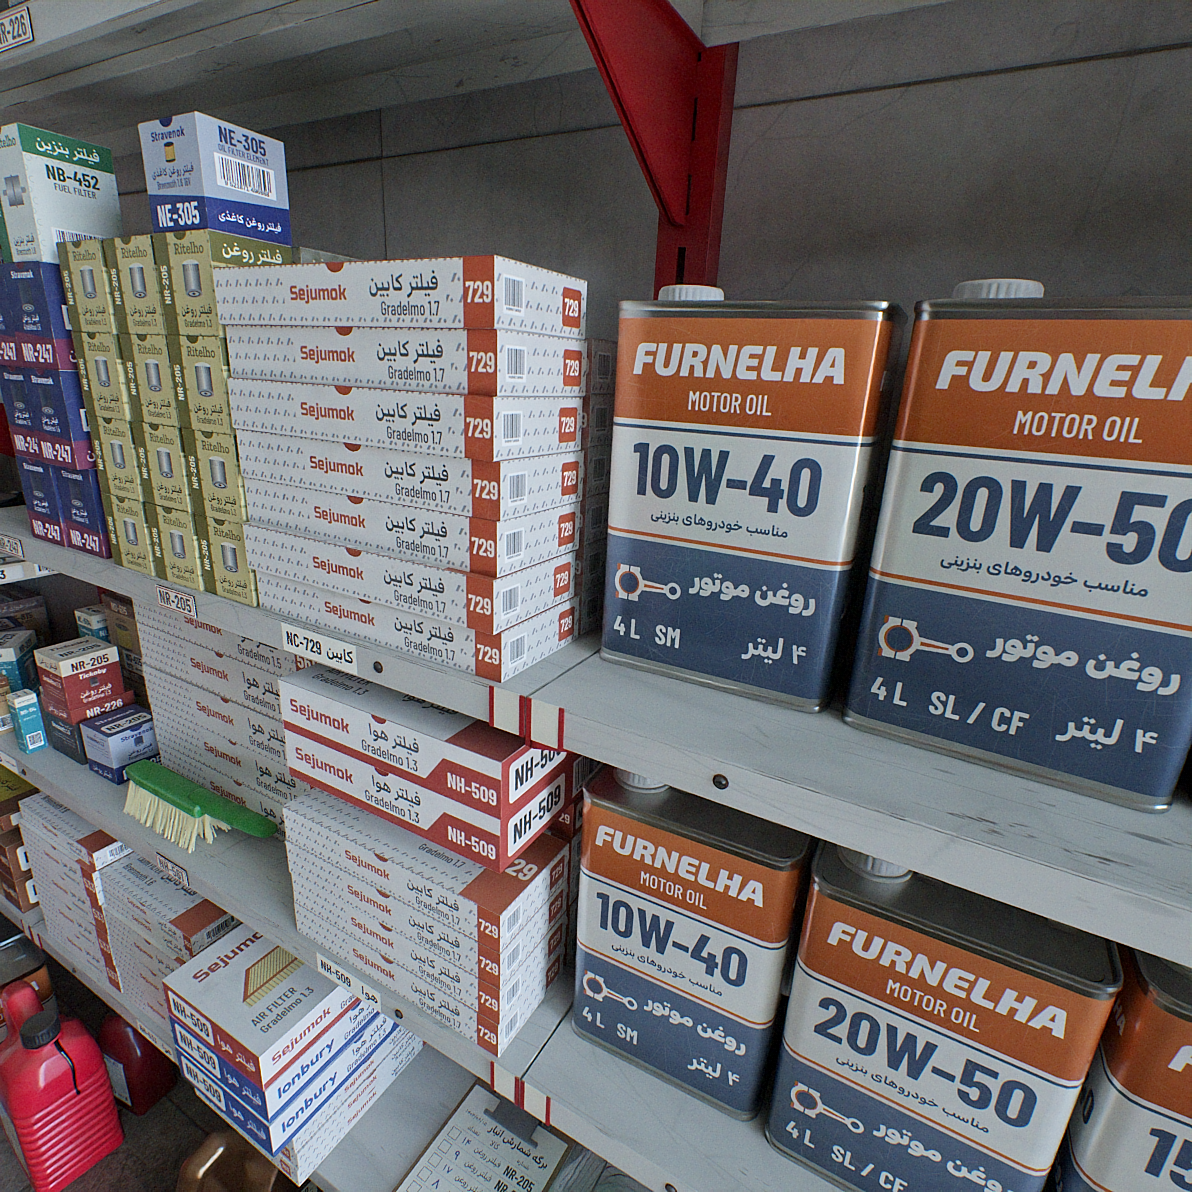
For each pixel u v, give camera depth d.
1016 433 0.352
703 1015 0.535
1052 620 0.364
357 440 0.474
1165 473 0.325
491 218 0.636
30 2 0.531
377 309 0.435
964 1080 0.433
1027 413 0.347
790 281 0.523
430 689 0.503
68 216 0.625
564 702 0.452
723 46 0.482
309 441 0.504
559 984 0.660
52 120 0.803
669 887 0.517
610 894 0.547
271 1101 0.736
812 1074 0.490
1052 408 0.341
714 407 0.431
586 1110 0.548
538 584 0.493
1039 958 0.401
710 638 0.474
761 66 0.497
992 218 0.452
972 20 0.432
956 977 0.418
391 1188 0.807
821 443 0.406
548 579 0.504
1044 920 0.430
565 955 0.676
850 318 0.382
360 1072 0.861
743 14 0.469
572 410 0.486
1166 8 0.389
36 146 0.596
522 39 0.549
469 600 0.459
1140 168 0.411
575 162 0.583
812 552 0.425
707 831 0.498
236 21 0.538
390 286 0.425
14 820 1.132
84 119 0.794
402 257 0.698
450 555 0.465
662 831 0.506
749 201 0.523
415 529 0.475
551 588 0.510
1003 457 0.358
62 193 0.618
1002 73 0.432
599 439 0.533
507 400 0.419
